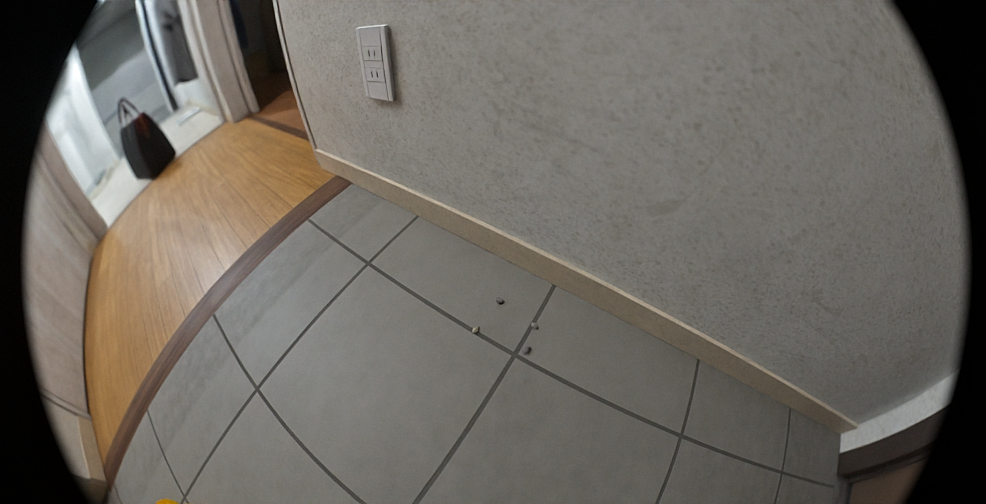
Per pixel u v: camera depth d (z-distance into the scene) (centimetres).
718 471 27.0
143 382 23.2
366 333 39.4
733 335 32.4
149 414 20.4
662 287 35.2
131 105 41.0
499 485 28.2
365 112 41.8
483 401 35.0
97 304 26.7
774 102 13.4
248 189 59.4
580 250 39.4
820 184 14.0
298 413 30.4
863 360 16.2
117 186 69.4
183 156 77.6
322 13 28.5
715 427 31.7
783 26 8.5
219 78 71.1
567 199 34.4
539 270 46.4
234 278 41.9
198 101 127.0
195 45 54.8
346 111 44.1
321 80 40.9
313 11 28.7
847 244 14.1
